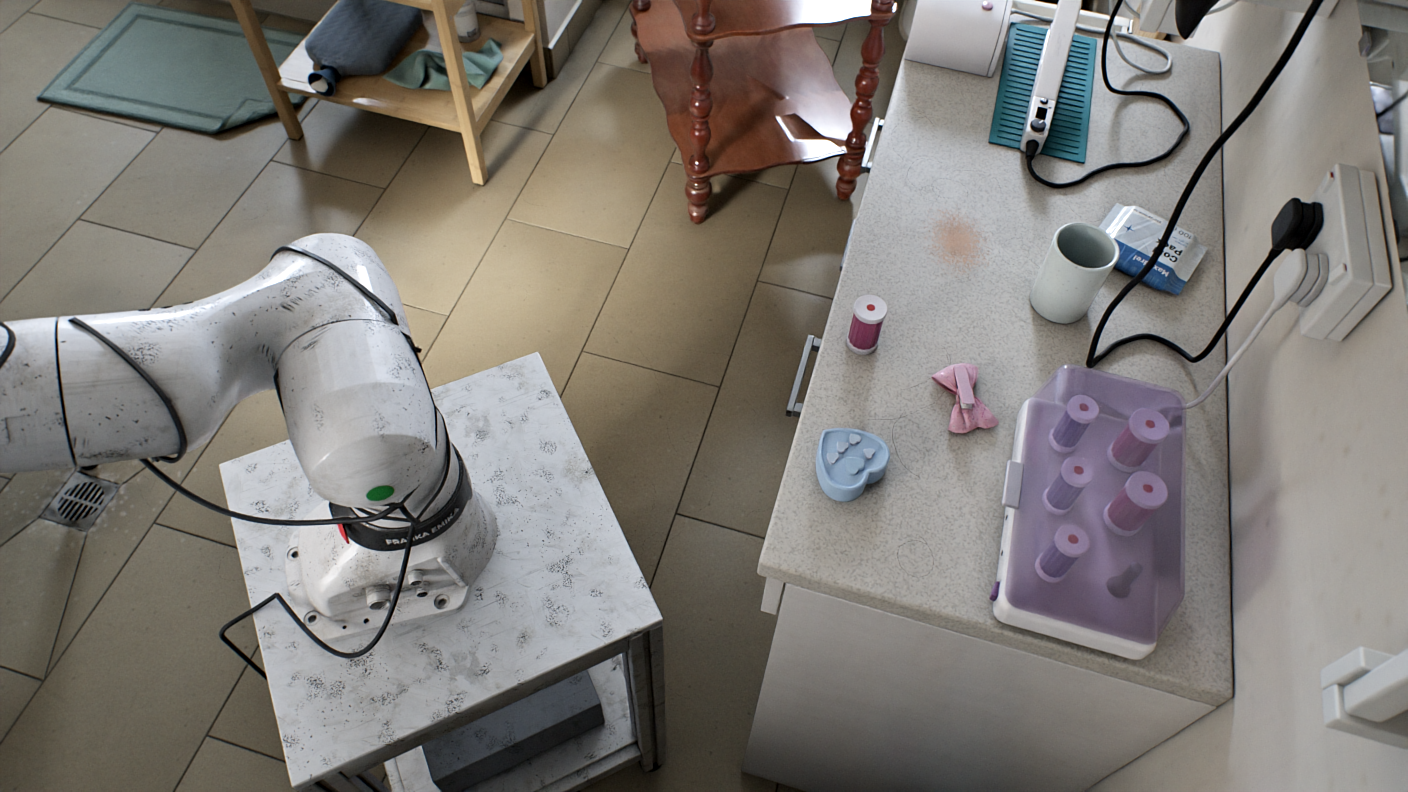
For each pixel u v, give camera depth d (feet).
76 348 2.191
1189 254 3.743
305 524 2.691
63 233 7.062
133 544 5.708
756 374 6.591
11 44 8.241
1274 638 2.673
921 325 3.539
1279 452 2.928
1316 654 2.445
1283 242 2.822
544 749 4.638
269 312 2.456
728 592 5.688
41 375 2.140
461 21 7.466
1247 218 3.684
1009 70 4.393
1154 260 2.835
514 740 4.375
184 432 2.300
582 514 3.595
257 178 7.456
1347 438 2.563
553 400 3.877
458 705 3.181
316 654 3.258
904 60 4.419
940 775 4.183
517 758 4.552
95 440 2.220
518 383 3.917
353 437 2.314
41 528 5.742
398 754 3.236
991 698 3.320
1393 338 2.466
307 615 3.308
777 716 4.170
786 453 6.245
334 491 2.367
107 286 6.798
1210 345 3.303
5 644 5.343
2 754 5.019
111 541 5.713
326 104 7.970
